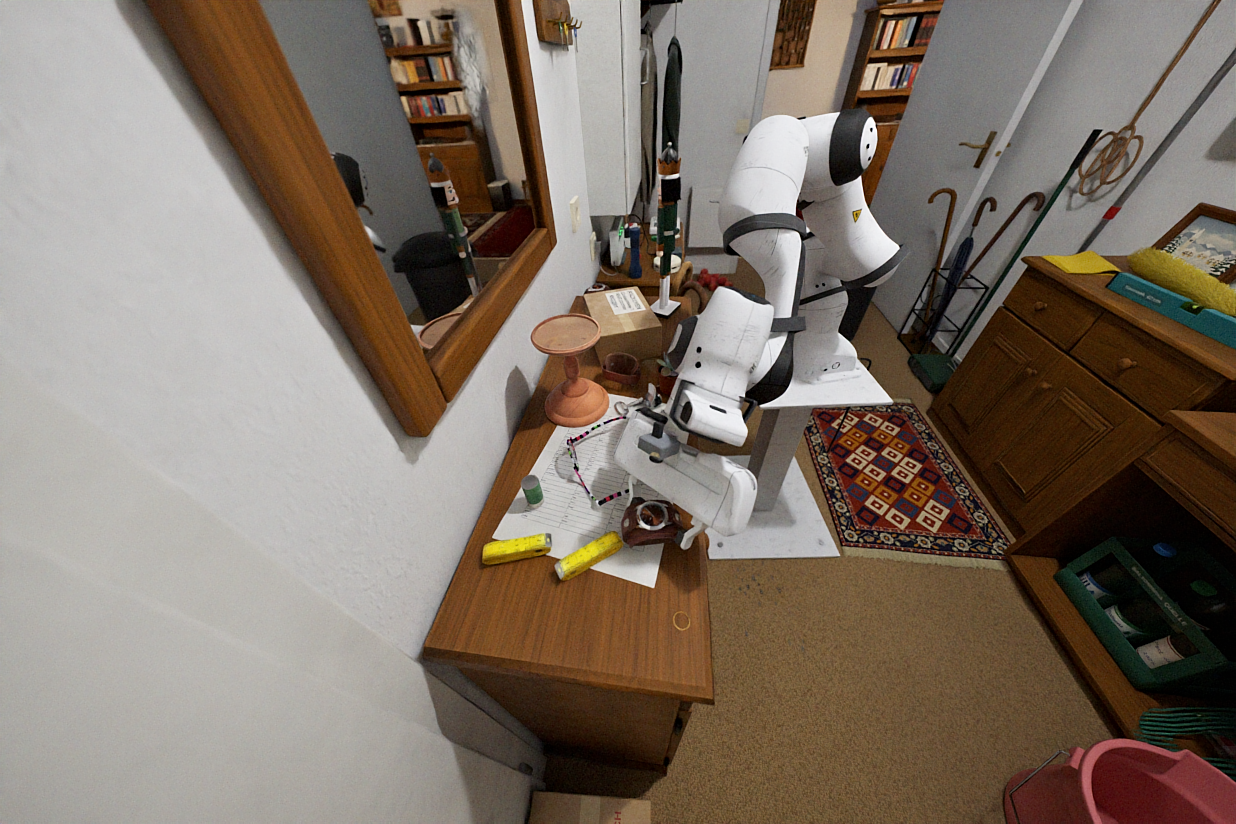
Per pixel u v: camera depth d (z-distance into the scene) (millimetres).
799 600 1265
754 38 2286
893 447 1723
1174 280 1055
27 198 166
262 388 266
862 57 3798
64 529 171
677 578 478
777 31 3878
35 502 163
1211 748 906
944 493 1532
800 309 973
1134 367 1044
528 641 434
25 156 165
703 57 2371
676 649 420
